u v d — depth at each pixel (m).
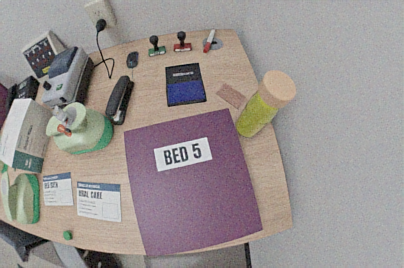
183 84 0.434
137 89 0.446
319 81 0.248
